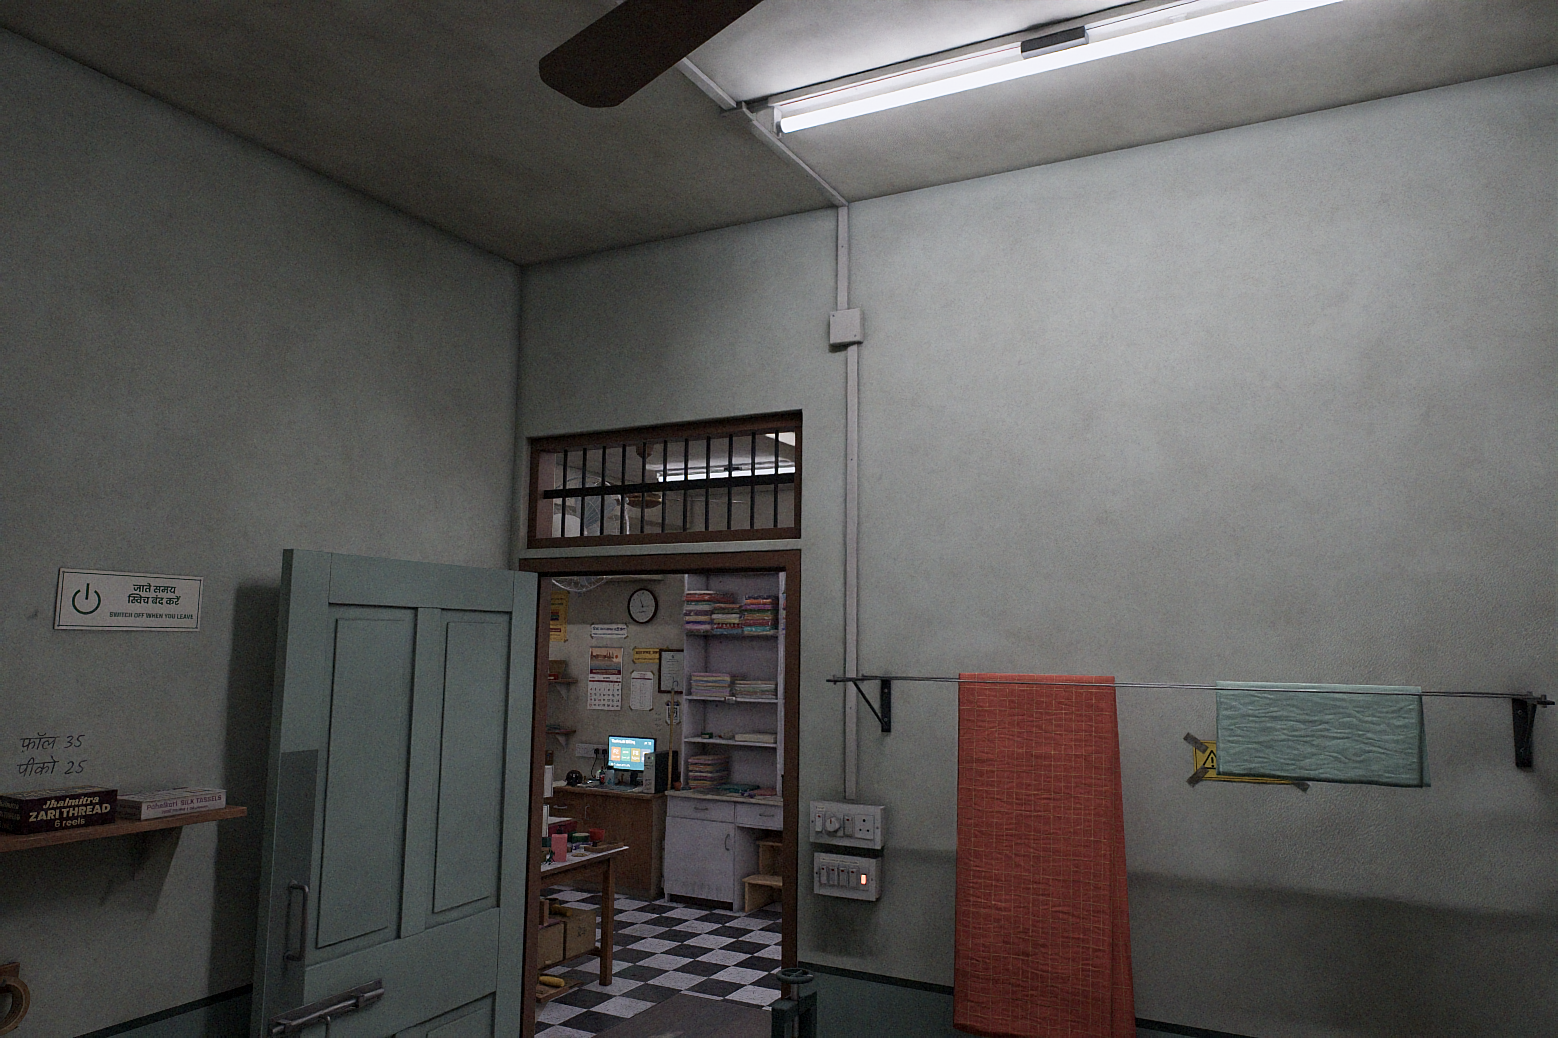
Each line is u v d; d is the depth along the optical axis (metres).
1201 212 2.388
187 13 1.991
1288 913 2.154
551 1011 5.372
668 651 8.400
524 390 3.265
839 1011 2.573
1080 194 2.522
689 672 8.025
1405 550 2.130
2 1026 1.924
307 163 2.615
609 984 5.791
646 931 6.874
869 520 2.681
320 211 2.672
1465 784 2.041
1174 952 2.244
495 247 3.160
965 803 2.331
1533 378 2.063
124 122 2.245
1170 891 2.261
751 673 8.043
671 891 7.600
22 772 2.016
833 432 2.756
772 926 7.034
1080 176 2.526
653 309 3.070
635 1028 5.137
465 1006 2.825
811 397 2.797
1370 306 2.208
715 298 2.974
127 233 2.240
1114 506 2.404
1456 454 2.108
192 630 2.324
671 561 2.943
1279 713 2.064
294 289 2.594
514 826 3.010
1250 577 2.257
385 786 2.603
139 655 2.222
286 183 2.588
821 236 2.838
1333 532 2.193
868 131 2.415
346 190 2.745
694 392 2.972
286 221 2.583
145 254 2.272
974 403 2.586
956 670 2.533
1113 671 2.365
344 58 2.138
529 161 2.589
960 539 2.564
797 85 2.220
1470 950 2.008
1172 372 2.378
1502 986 1.979
